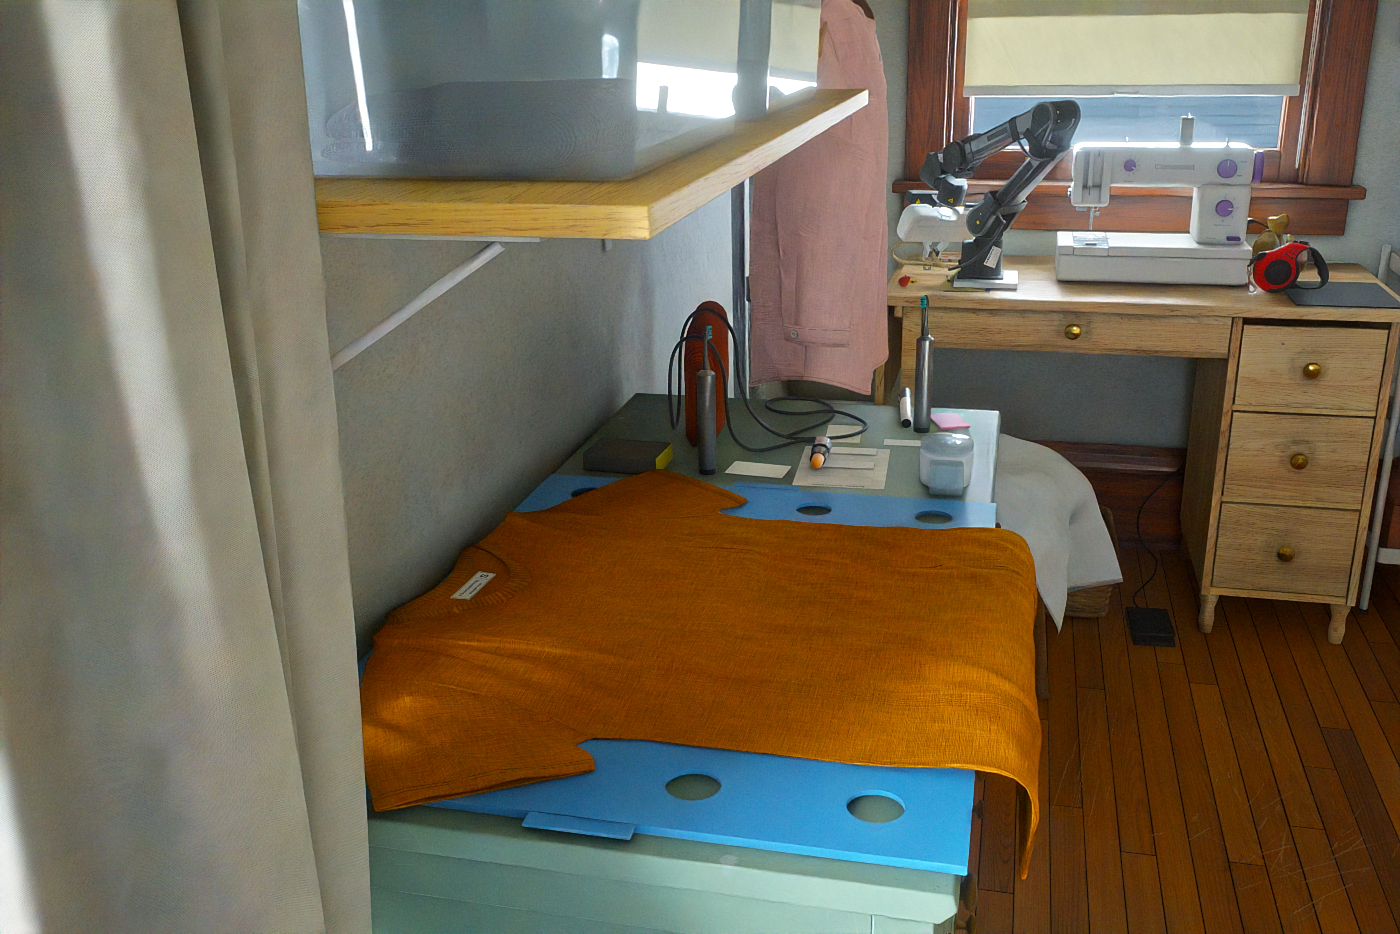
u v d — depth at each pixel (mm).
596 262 1858
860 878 873
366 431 1225
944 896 856
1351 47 2928
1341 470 2746
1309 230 3073
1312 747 2494
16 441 626
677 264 2297
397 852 973
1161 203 3130
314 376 751
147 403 590
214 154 636
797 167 1866
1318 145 3009
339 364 860
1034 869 2160
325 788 813
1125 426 3343
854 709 1060
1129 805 2326
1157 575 3248
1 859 593
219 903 687
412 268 1297
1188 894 2093
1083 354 3308
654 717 1053
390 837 949
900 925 888
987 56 3141
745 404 1739
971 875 1041
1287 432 2747
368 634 1254
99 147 552
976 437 1748
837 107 1476
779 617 1220
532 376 1638
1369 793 2347
